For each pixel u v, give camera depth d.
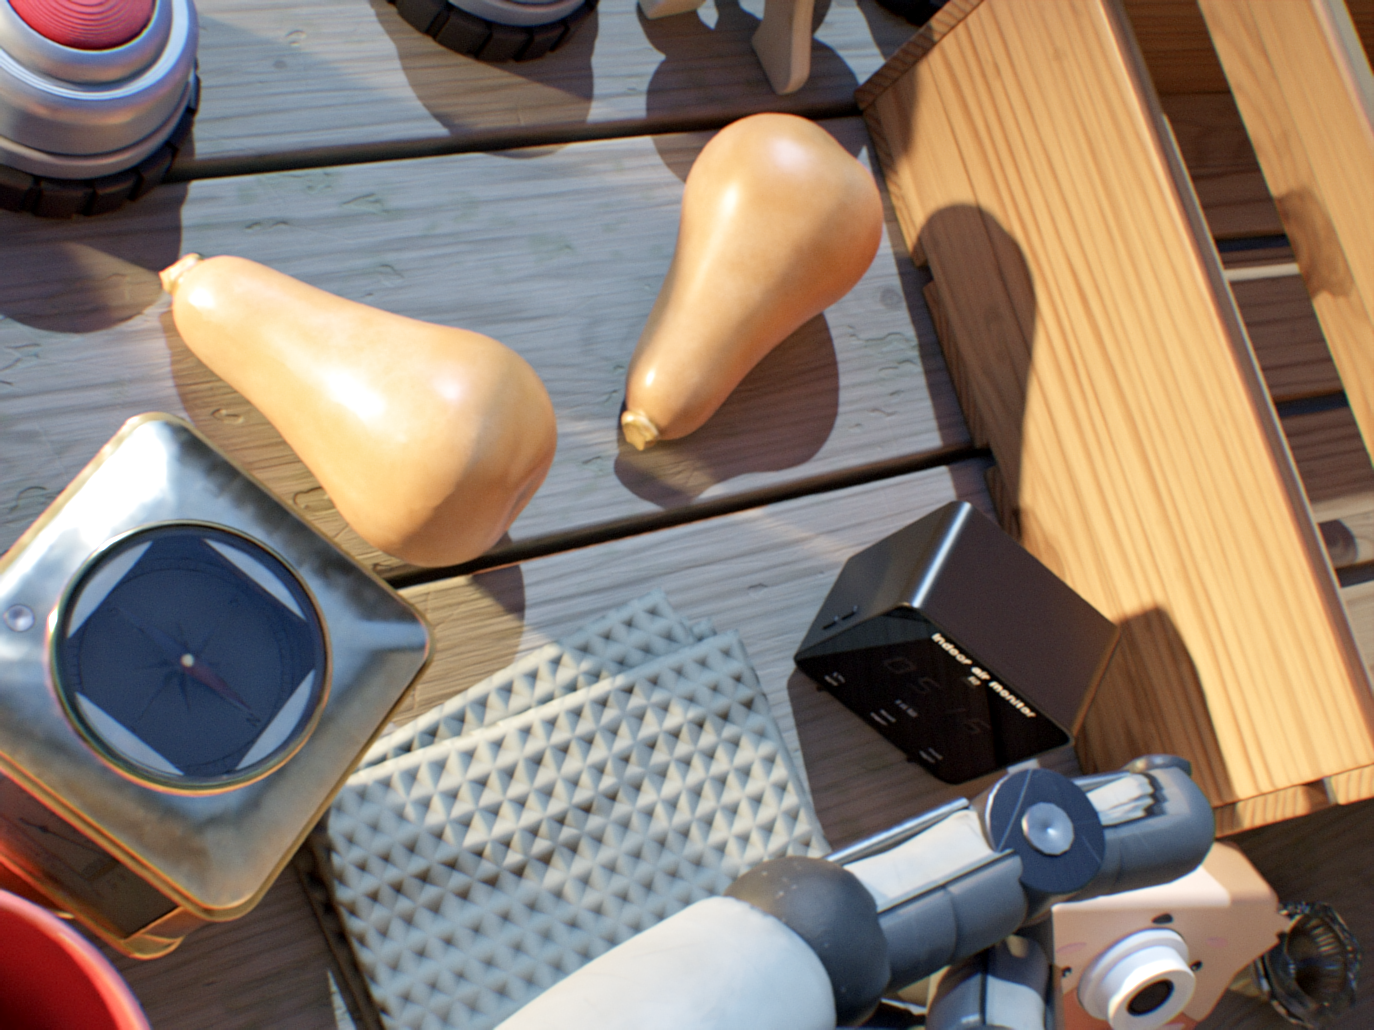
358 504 0.529
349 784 0.522
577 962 0.542
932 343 0.695
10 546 0.516
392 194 0.608
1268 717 0.587
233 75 0.594
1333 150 0.536
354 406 0.522
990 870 0.194
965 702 0.587
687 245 0.614
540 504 0.597
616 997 0.172
